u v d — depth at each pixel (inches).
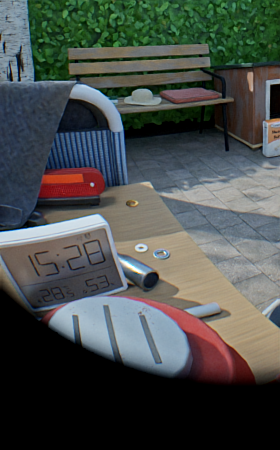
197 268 11.53
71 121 18.09
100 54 96.38
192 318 2.64
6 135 13.47
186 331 2.38
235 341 6.94
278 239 52.63
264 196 70.86
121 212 15.81
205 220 59.81
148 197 18.08
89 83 92.72
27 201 12.91
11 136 13.63
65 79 98.74
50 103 15.20
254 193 72.51
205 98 98.07
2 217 10.82
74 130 17.19
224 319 8.20
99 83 94.44
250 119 100.82
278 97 137.11
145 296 9.10
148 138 110.07
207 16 125.75
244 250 49.32
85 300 2.25
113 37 105.31
